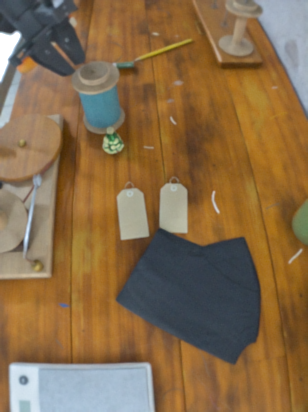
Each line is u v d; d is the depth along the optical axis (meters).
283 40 0.650
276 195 0.510
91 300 0.446
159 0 0.774
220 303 0.432
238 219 0.494
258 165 0.534
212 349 0.405
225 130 0.566
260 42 0.687
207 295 0.438
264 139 0.558
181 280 0.448
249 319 0.425
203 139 0.558
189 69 0.638
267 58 0.660
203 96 0.603
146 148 0.551
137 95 0.606
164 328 0.422
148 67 0.642
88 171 0.534
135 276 0.448
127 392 0.367
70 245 0.481
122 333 0.427
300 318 0.427
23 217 0.414
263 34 0.703
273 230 0.485
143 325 0.431
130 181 0.524
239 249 0.468
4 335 0.423
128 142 0.557
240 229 0.487
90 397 0.364
